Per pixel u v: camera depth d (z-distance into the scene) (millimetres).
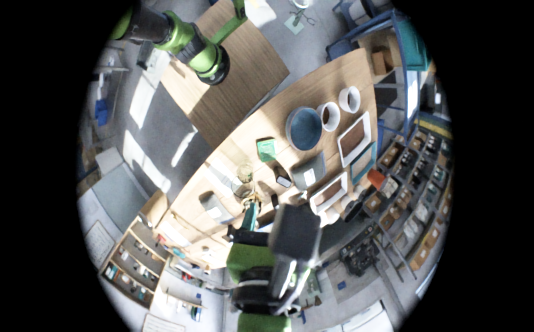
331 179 448
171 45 92
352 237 1045
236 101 430
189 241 623
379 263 693
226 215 462
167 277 1047
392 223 803
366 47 568
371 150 397
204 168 376
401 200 748
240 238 112
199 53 190
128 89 579
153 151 1132
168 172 1322
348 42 629
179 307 792
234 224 528
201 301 1300
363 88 273
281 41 791
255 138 348
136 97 703
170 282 1036
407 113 258
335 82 274
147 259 869
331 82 275
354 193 495
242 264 82
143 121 898
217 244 628
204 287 1430
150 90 754
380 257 772
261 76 392
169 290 910
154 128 994
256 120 323
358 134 350
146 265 787
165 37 69
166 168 1288
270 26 701
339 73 258
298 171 395
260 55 349
